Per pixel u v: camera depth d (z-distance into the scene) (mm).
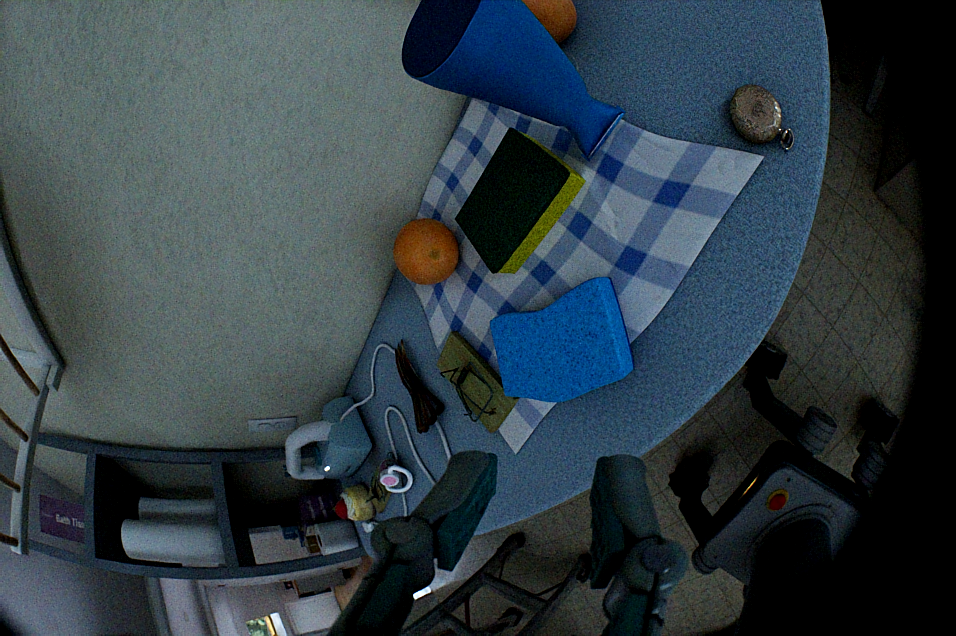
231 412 526
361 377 524
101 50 148
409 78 289
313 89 263
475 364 265
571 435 178
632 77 148
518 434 219
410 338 390
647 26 127
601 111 142
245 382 482
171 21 168
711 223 109
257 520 1424
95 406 377
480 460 67
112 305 296
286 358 480
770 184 73
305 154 301
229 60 215
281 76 244
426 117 324
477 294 287
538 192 195
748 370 415
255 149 277
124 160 220
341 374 566
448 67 95
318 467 510
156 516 466
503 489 221
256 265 356
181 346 382
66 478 503
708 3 78
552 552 805
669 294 132
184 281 327
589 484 153
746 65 71
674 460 547
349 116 293
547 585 737
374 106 296
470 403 265
